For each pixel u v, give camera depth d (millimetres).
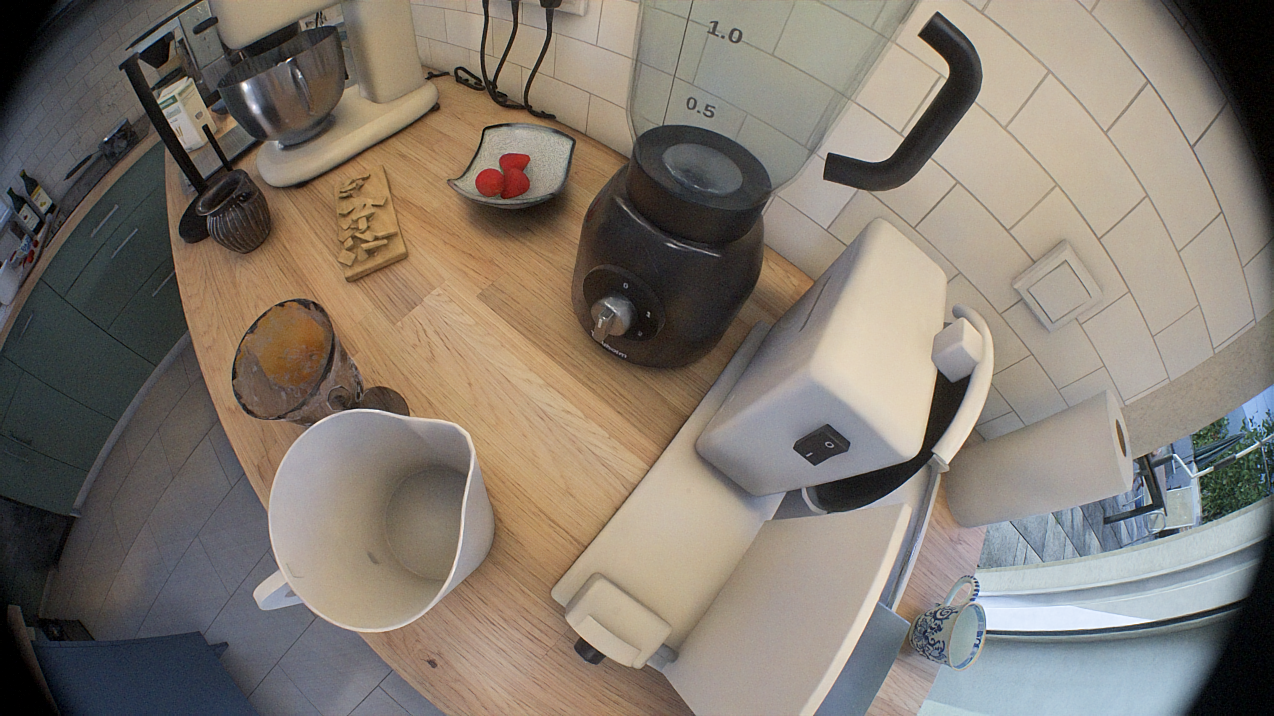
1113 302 167
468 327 350
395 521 259
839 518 186
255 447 255
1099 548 1284
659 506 286
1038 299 237
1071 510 1407
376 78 420
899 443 145
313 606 120
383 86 438
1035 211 201
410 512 265
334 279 348
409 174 435
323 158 396
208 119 417
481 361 337
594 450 318
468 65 534
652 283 257
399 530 257
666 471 300
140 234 597
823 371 154
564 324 368
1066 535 1308
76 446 460
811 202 381
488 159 423
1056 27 83
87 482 539
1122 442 155
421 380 319
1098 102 92
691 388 359
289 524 146
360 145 428
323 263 355
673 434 336
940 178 259
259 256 344
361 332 328
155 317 797
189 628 566
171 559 660
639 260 251
